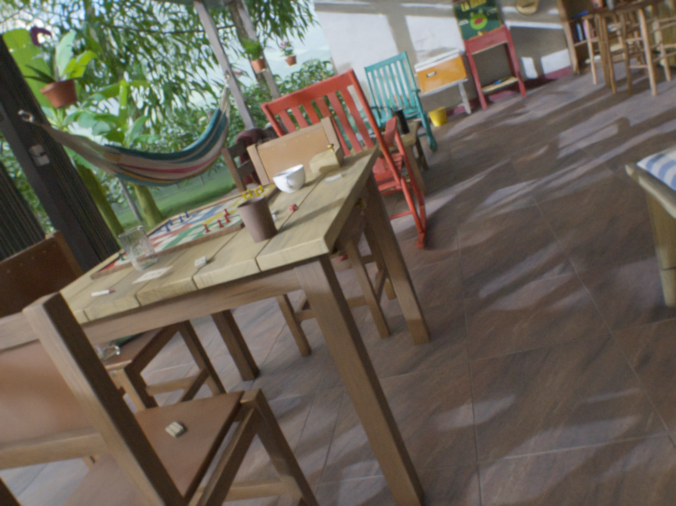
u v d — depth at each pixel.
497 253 2.387
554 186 2.934
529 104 5.651
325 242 0.945
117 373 1.543
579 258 2.053
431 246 2.780
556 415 1.329
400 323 2.110
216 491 0.899
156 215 7.770
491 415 1.420
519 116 5.227
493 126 5.238
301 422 1.723
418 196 3.233
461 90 6.414
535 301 1.881
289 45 7.110
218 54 5.981
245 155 3.976
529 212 2.709
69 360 0.689
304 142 2.158
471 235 2.713
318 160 1.597
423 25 6.702
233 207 1.599
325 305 1.040
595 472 1.127
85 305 1.146
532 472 1.192
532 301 1.889
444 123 6.587
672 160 1.284
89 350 0.713
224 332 2.064
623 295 1.707
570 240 2.230
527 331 1.726
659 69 4.862
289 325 2.109
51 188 3.024
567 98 5.182
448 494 1.225
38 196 3.021
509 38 6.044
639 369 1.366
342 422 1.641
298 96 2.428
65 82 2.749
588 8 6.240
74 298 1.264
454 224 2.966
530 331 1.719
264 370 2.167
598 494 1.074
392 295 2.344
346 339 1.061
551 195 2.819
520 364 1.579
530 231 2.478
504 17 6.477
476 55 6.712
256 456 1.639
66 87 2.762
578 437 1.235
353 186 1.270
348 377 1.096
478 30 6.559
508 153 4.011
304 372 2.028
